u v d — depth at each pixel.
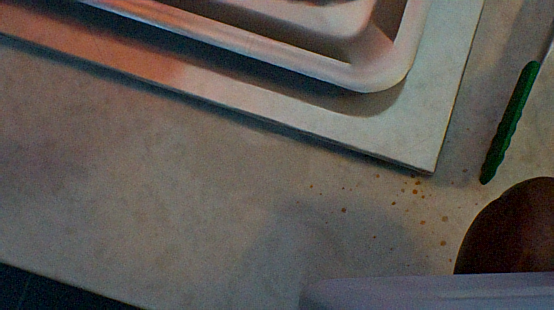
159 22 0.425
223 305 0.433
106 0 0.426
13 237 0.435
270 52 0.425
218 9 0.439
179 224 0.440
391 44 0.429
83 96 0.449
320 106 0.441
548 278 0.290
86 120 0.447
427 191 0.448
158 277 0.435
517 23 0.467
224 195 0.443
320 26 0.444
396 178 0.449
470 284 0.278
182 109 0.450
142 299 0.432
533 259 0.337
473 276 0.296
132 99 0.450
